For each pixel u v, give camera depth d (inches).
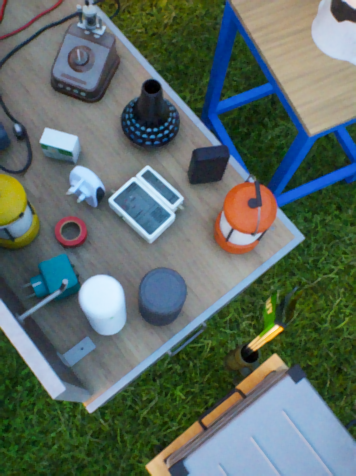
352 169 68.64
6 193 32.66
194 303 37.65
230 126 74.62
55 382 22.74
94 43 40.58
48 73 42.21
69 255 37.96
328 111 47.60
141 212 38.17
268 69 49.30
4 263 37.43
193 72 77.09
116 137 41.02
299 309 68.02
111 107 41.75
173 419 62.86
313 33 49.71
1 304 23.54
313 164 72.19
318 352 66.41
